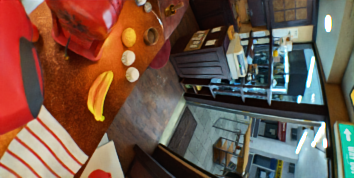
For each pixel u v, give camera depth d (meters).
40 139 0.299
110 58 0.517
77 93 0.414
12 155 0.220
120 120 1.519
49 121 0.328
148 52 0.666
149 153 1.854
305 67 1.383
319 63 1.104
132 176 1.393
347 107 0.670
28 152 0.262
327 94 0.883
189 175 1.396
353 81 0.599
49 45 0.326
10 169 0.210
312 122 0.957
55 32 0.295
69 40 0.337
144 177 1.300
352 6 0.482
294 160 3.203
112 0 0.196
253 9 1.738
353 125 0.541
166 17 0.749
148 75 1.830
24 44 0.106
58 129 0.352
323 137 1.506
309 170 1.920
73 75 0.401
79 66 0.418
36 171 0.275
